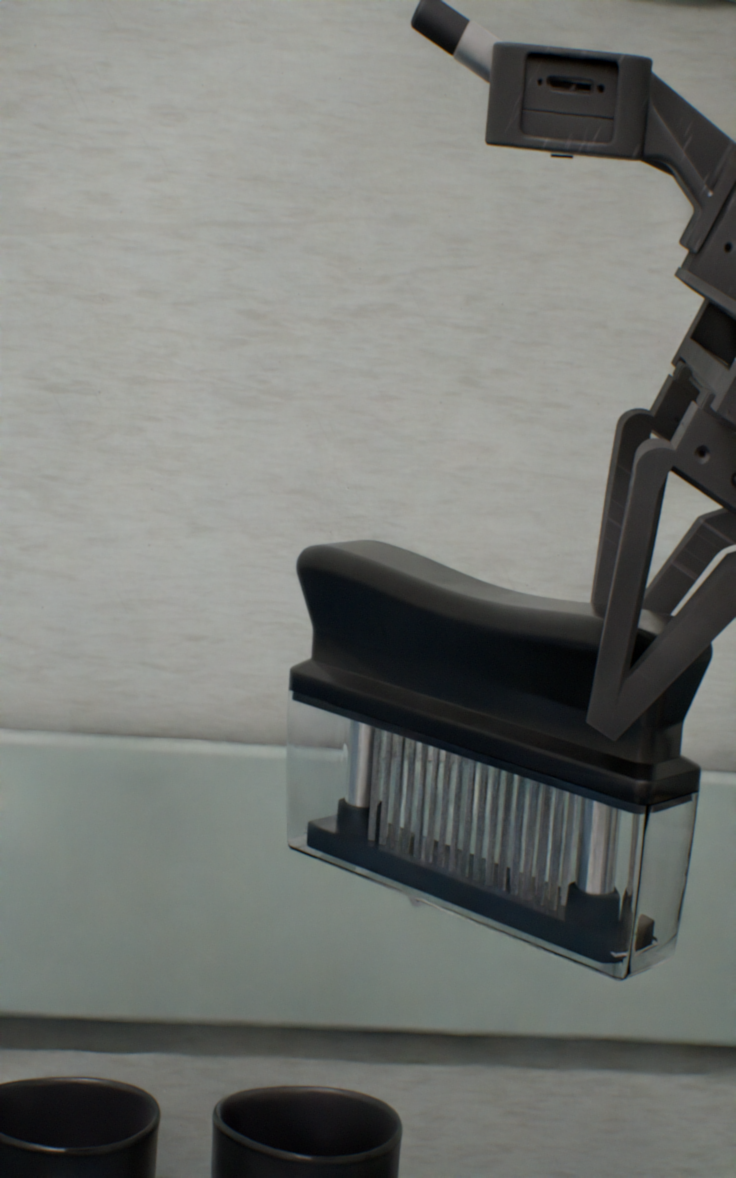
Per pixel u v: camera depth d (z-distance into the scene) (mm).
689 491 999
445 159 970
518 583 994
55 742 962
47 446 962
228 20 952
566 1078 1022
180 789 971
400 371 977
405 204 970
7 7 940
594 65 587
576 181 978
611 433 992
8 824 963
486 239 976
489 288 978
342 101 961
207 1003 983
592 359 987
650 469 574
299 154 962
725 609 582
